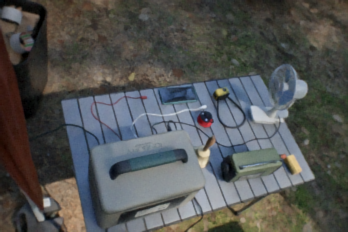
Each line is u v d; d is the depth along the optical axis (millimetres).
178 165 915
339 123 2341
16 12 1408
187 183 894
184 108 1272
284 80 1130
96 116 1151
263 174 1172
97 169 847
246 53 2462
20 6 1523
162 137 948
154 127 1191
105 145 888
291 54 2599
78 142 1083
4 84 665
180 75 2172
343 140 2268
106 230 975
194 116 1265
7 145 819
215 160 1188
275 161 1109
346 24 3045
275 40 2636
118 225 981
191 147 957
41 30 1444
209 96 1338
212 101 1336
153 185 865
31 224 1435
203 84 1363
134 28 2284
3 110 717
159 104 1250
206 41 2412
